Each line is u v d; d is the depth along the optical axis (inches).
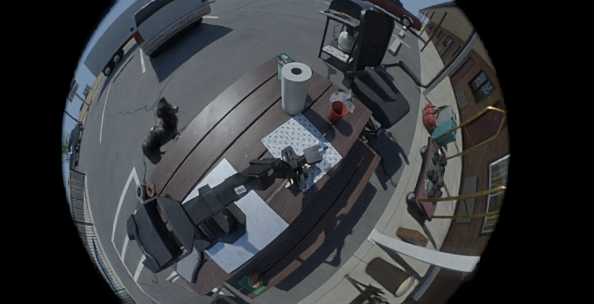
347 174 33.72
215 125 25.18
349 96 27.34
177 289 20.28
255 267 26.07
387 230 42.65
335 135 24.54
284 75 17.28
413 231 32.50
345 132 24.76
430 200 30.03
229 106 26.16
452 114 39.42
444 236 34.86
